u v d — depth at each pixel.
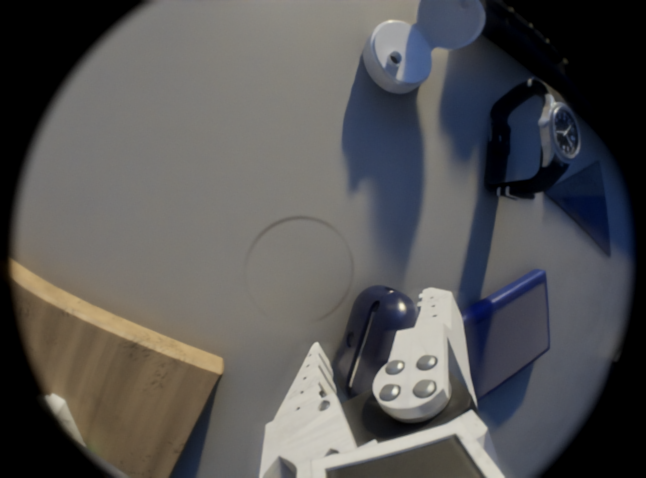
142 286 0.128
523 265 0.204
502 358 0.189
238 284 0.142
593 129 0.218
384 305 0.125
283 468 0.074
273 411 0.156
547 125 0.129
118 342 0.113
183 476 0.144
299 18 0.133
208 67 0.124
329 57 0.141
